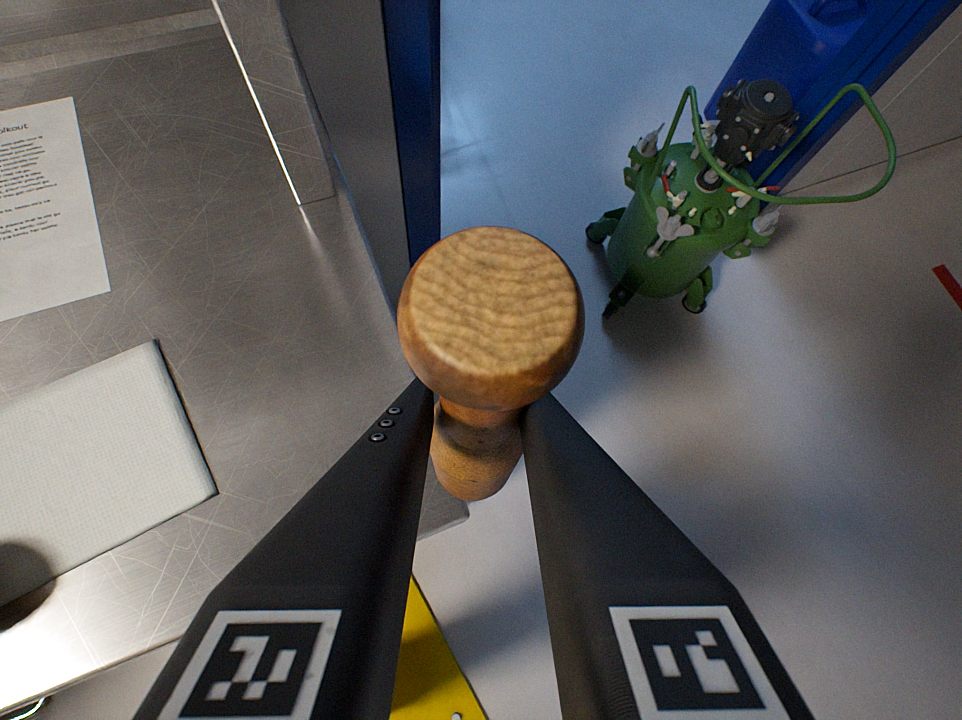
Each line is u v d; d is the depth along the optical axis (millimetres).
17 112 394
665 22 1794
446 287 77
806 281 1483
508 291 77
